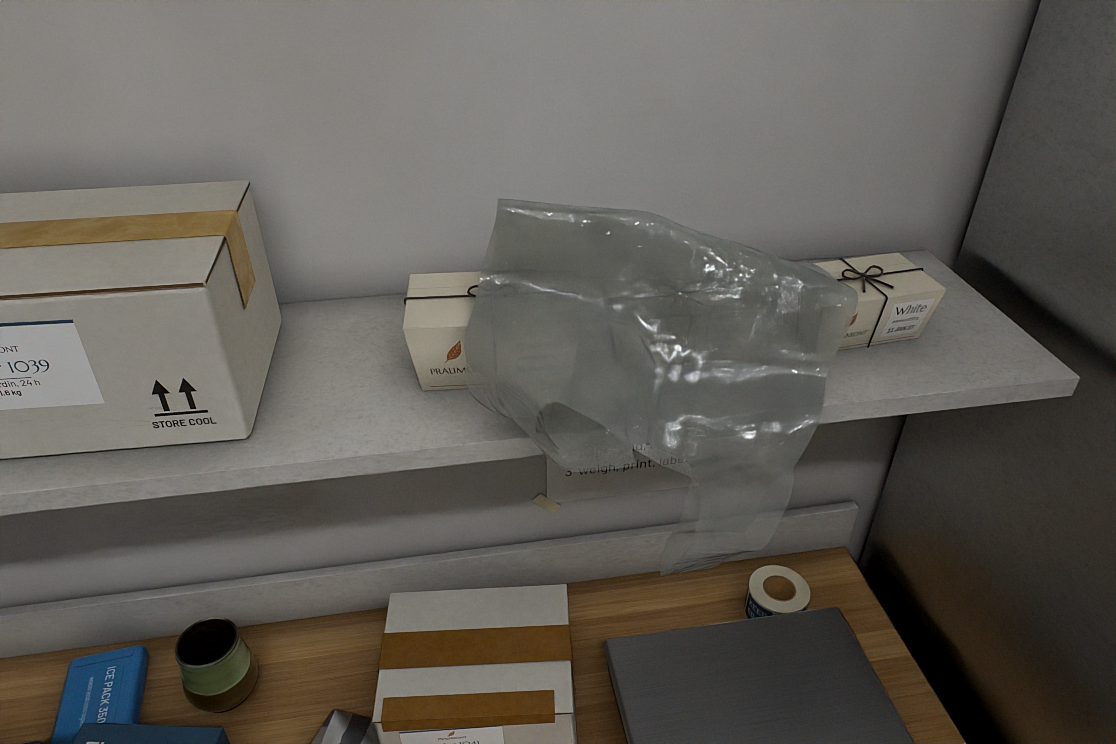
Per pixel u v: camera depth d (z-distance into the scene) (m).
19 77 0.680
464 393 0.709
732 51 0.766
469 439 0.658
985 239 0.879
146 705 0.989
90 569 1.006
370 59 0.718
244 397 0.646
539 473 1.038
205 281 0.570
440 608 0.962
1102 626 0.769
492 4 0.708
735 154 0.828
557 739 0.884
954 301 0.836
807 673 0.953
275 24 0.689
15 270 0.581
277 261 0.813
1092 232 0.735
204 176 0.752
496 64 0.738
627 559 1.132
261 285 0.732
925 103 0.830
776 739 0.886
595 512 1.096
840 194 0.875
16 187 0.730
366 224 0.806
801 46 0.774
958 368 0.738
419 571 1.077
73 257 0.597
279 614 1.080
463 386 0.711
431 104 0.749
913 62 0.802
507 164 0.794
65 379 0.599
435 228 0.820
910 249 0.932
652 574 1.155
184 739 0.827
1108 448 0.741
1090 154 0.729
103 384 0.606
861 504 1.178
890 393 0.707
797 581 1.081
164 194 0.695
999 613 0.916
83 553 0.990
